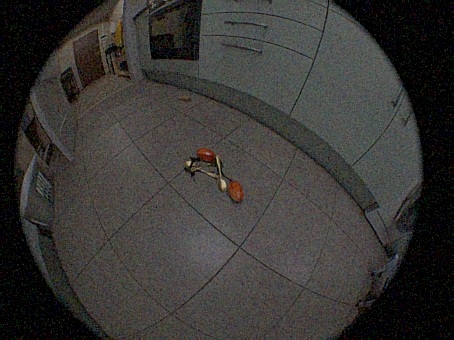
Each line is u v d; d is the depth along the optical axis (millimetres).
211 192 414
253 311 203
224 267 290
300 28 158
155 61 736
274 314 187
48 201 187
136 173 423
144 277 238
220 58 468
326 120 355
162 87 883
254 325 166
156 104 704
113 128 562
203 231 344
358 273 185
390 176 161
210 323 175
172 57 573
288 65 317
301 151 574
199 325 166
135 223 327
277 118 583
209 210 381
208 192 413
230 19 263
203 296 233
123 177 407
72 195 312
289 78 355
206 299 228
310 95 343
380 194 235
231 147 531
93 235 262
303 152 572
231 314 199
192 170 443
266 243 333
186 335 131
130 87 950
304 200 422
